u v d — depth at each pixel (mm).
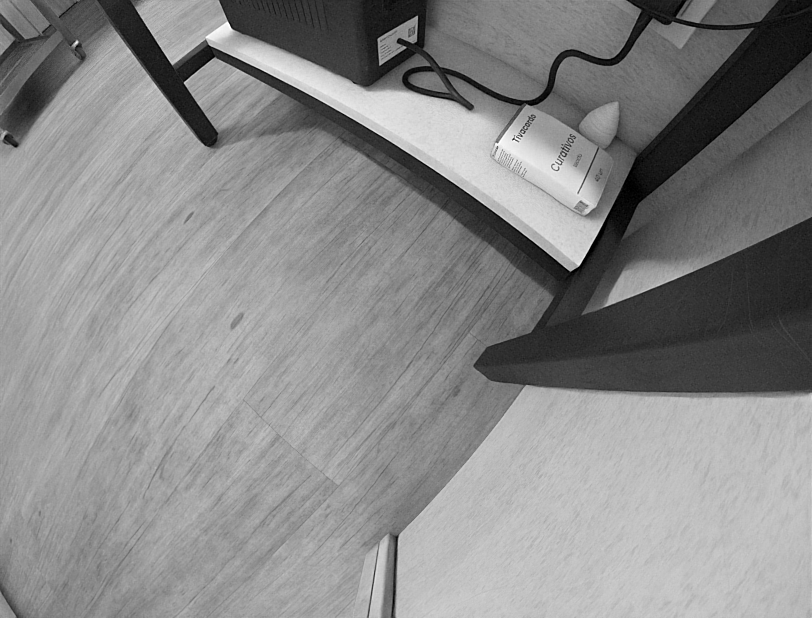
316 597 343
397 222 490
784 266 51
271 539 367
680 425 136
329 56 287
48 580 276
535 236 281
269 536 368
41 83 652
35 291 447
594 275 284
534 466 253
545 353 204
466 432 418
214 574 341
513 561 169
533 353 228
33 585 261
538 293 467
